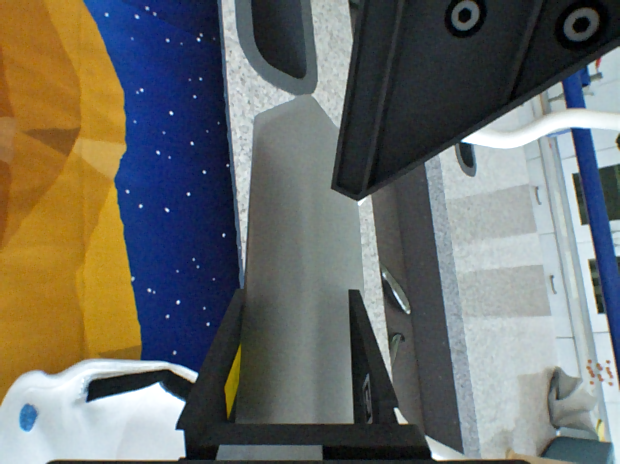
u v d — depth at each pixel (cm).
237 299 15.4
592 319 261.3
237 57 39.2
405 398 72.3
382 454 9.0
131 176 28.9
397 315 74.9
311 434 9.2
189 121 33.5
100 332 25.6
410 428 9.4
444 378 74.1
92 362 20.6
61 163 25.4
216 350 11.7
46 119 25.1
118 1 30.2
